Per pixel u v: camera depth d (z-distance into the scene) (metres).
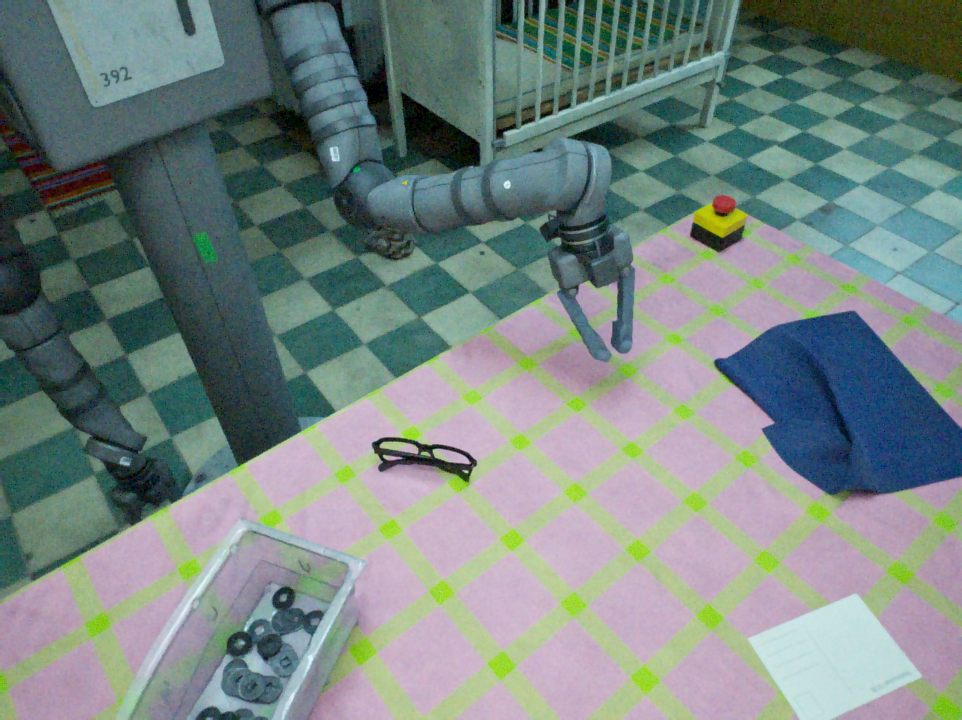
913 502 0.897
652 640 0.776
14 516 1.724
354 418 1.007
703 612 0.798
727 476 0.929
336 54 0.964
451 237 2.530
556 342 1.114
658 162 2.885
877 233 2.516
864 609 0.796
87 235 2.566
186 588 0.826
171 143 0.964
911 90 3.327
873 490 0.894
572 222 0.850
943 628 0.781
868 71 3.482
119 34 0.824
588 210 0.837
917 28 3.428
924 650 0.764
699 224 1.278
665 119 3.150
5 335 1.024
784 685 0.739
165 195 1.005
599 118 2.635
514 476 0.933
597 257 0.868
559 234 0.882
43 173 2.872
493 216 0.897
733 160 2.889
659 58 2.602
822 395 1.023
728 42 2.840
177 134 0.964
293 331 2.186
